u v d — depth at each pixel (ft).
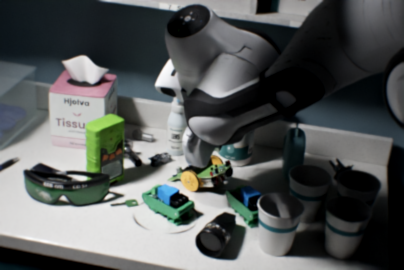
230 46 3.251
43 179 3.941
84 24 4.798
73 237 3.759
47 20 4.845
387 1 2.378
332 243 3.724
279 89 2.776
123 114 4.948
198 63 3.362
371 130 4.708
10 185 4.165
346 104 4.659
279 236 3.650
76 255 3.705
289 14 3.983
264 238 3.704
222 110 3.048
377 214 4.168
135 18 4.696
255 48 3.257
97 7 4.719
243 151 4.488
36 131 4.781
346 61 2.610
